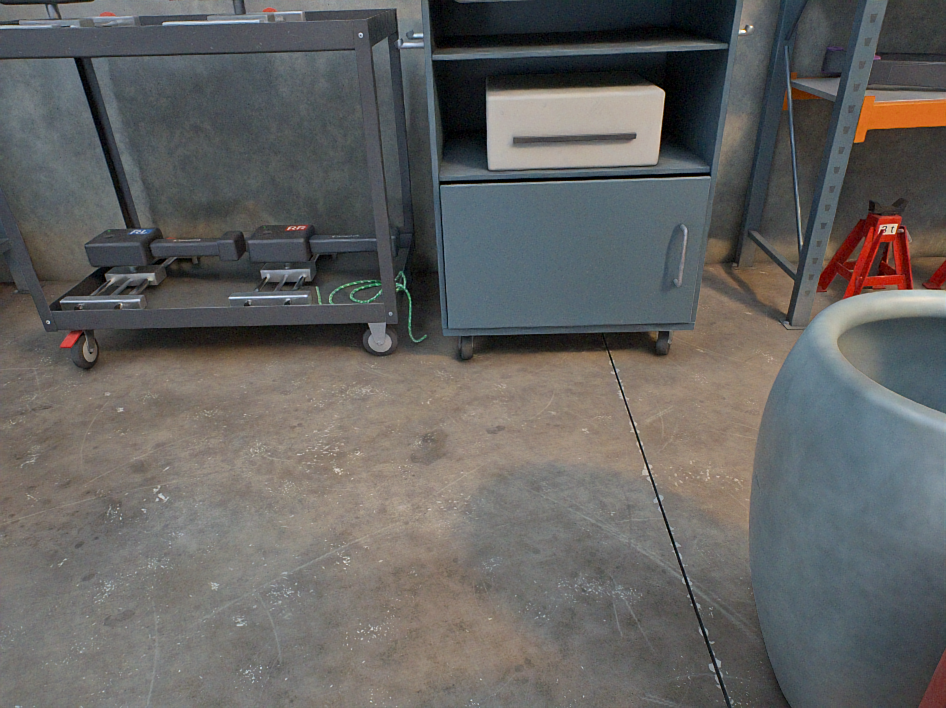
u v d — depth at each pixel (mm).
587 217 1581
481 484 1407
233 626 1118
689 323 1732
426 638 1084
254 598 1167
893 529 635
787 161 2236
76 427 1644
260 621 1125
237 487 1426
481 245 1618
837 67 2028
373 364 1863
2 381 1851
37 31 1461
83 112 2186
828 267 2145
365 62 1478
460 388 1739
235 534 1304
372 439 1558
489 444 1526
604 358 1850
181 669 1053
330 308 1778
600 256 1628
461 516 1326
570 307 1697
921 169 2246
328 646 1078
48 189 2312
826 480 682
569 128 1525
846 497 665
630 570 1193
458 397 1702
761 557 828
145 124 2201
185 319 1799
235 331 2070
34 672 1060
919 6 2012
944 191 2281
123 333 2083
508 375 1788
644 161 1560
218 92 2150
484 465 1461
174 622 1130
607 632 1083
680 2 1758
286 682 1026
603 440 1525
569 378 1764
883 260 2124
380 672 1035
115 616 1146
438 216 1599
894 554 642
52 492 1434
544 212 1576
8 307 2283
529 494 1375
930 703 415
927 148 2212
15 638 1116
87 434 1616
